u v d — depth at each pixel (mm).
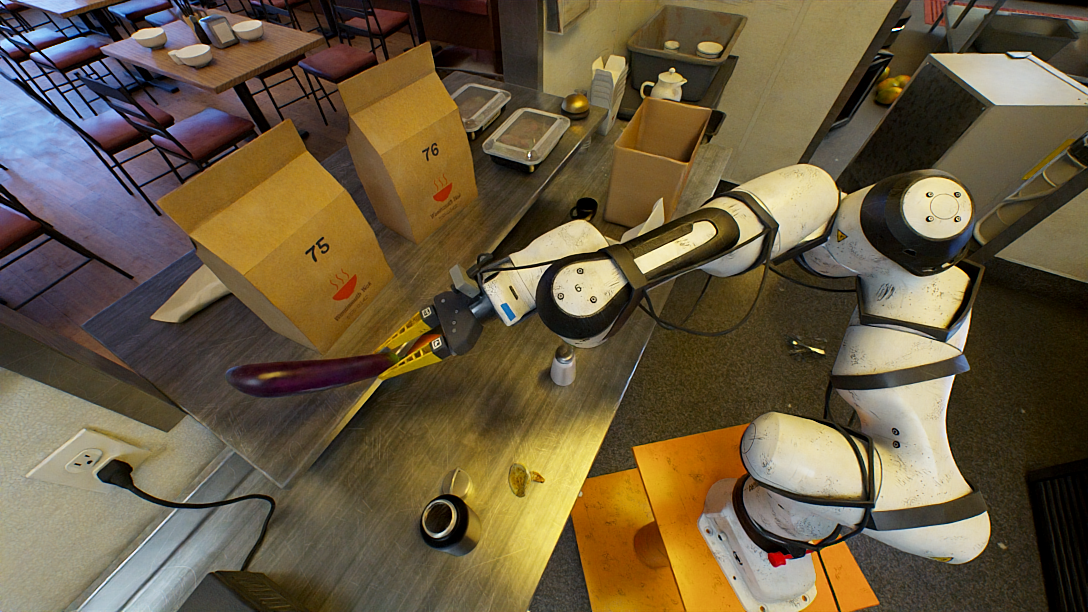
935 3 4468
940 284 457
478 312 547
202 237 481
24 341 437
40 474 495
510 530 693
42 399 473
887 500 437
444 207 836
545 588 1330
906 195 420
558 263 449
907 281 467
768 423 505
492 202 903
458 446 783
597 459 1577
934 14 4273
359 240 653
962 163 1730
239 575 593
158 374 655
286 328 650
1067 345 1836
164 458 634
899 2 1531
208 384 642
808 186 481
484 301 545
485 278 527
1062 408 1658
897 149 1955
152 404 582
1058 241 1813
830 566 710
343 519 710
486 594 640
